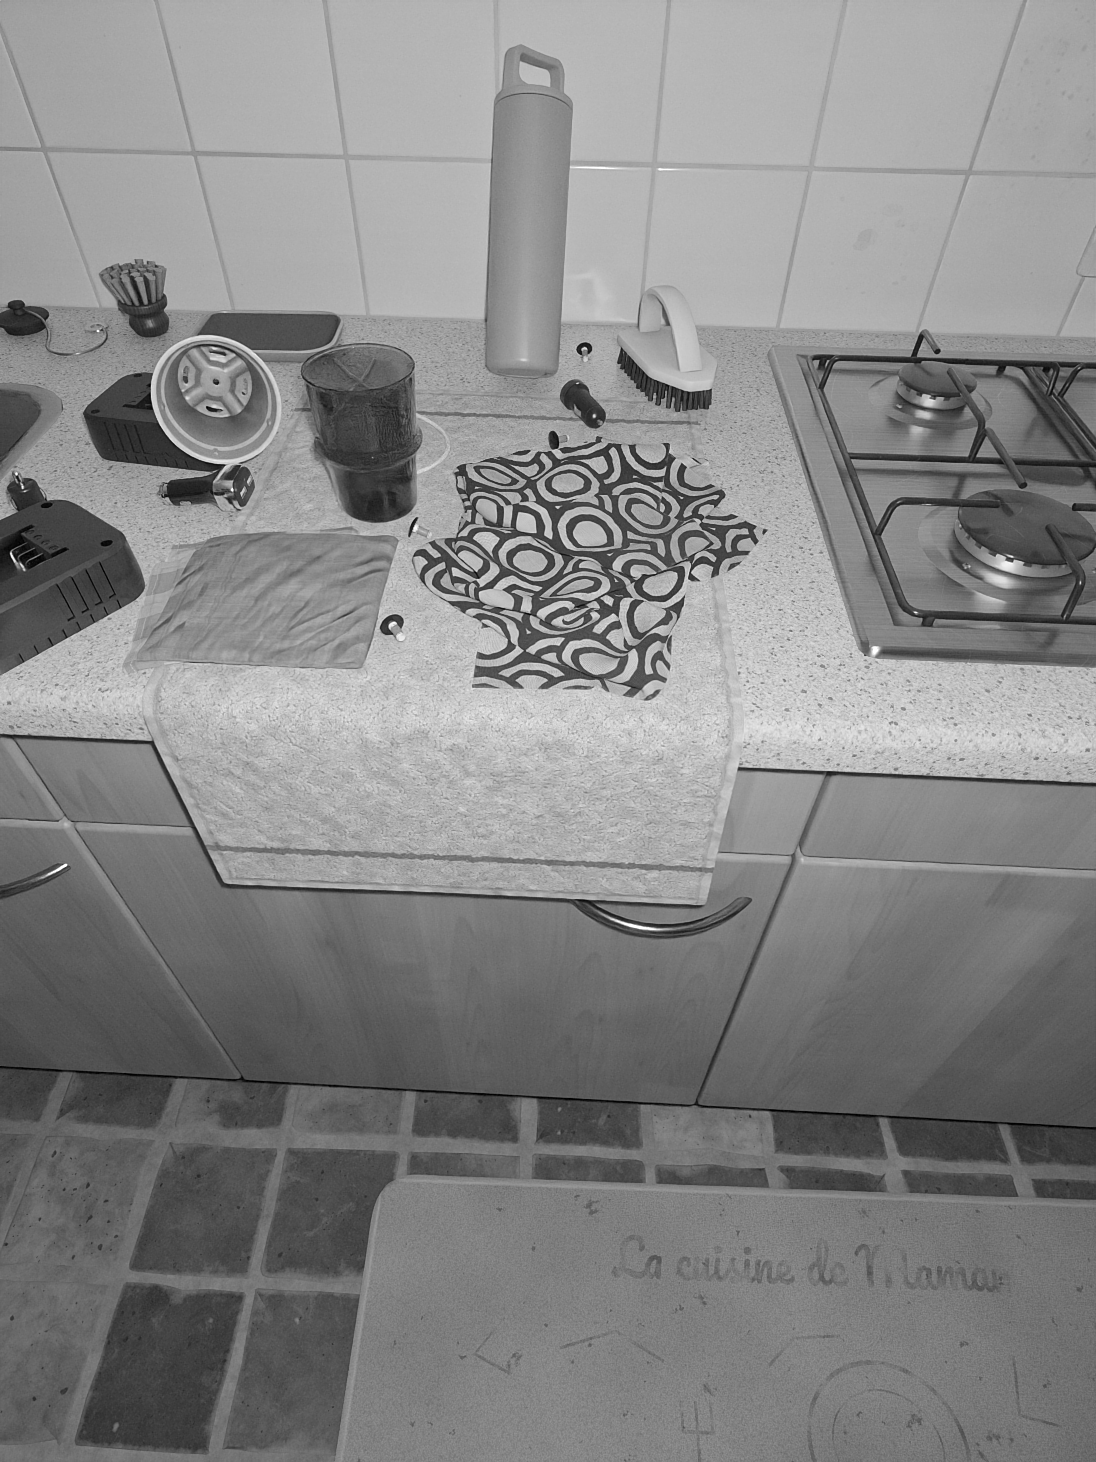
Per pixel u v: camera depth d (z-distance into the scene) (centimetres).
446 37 76.0
